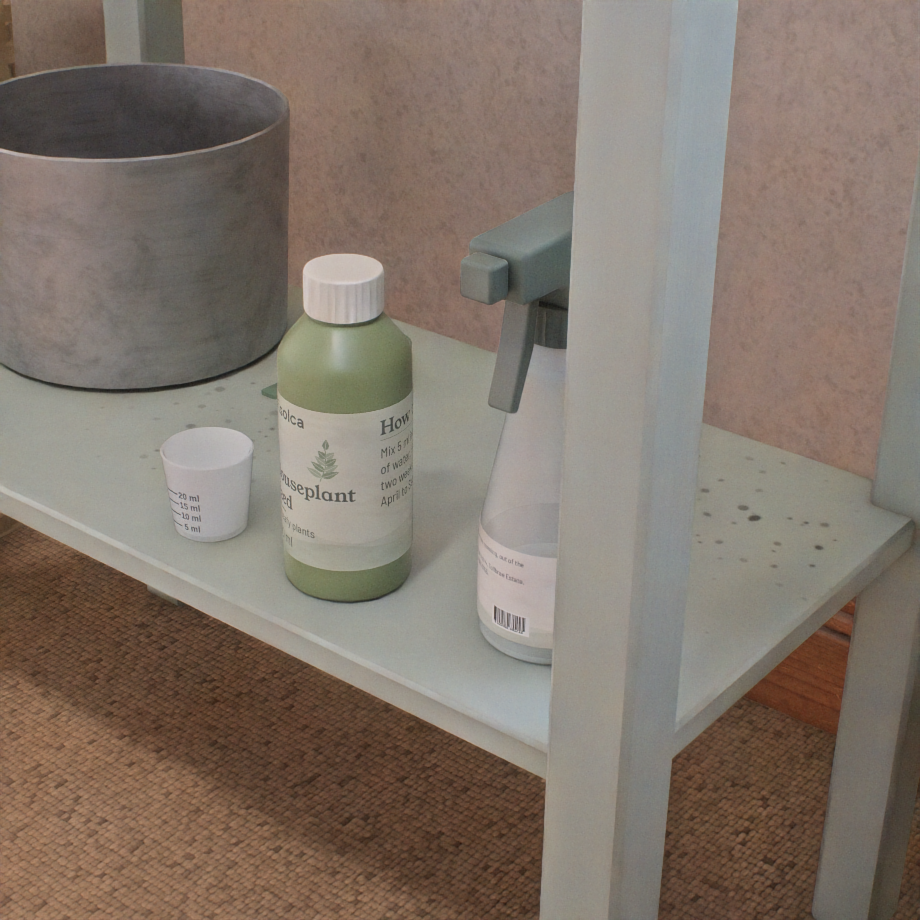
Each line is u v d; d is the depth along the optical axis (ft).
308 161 4.101
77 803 3.442
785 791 3.506
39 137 3.359
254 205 3.056
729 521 2.729
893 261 3.254
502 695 2.317
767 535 2.693
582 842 2.184
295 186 4.157
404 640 2.428
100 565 4.224
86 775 3.519
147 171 2.897
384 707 3.736
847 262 3.315
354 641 2.424
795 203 3.339
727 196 3.427
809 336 3.425
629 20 1.717
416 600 2.518
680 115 1.735
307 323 2.374
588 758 2.124
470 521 2.718
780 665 3.687
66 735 3.634
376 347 2.360
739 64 3.307
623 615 2.004
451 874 3.278
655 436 1.896
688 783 3.524
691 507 2.018
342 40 3.901
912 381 2.658
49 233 2.950
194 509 2.613
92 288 2.987
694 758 3.596
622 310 1.849
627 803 2.125
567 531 2.012
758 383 3.539
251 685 3.800
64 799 3.452
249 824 3.395
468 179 3.819
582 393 1.924
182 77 3.388
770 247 3.408
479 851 3.336
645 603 1.999
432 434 2.974
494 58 3.658
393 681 2.356
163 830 3.375
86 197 2.905
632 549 1.960
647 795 2.164
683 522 2.013
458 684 2.338
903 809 3.033
